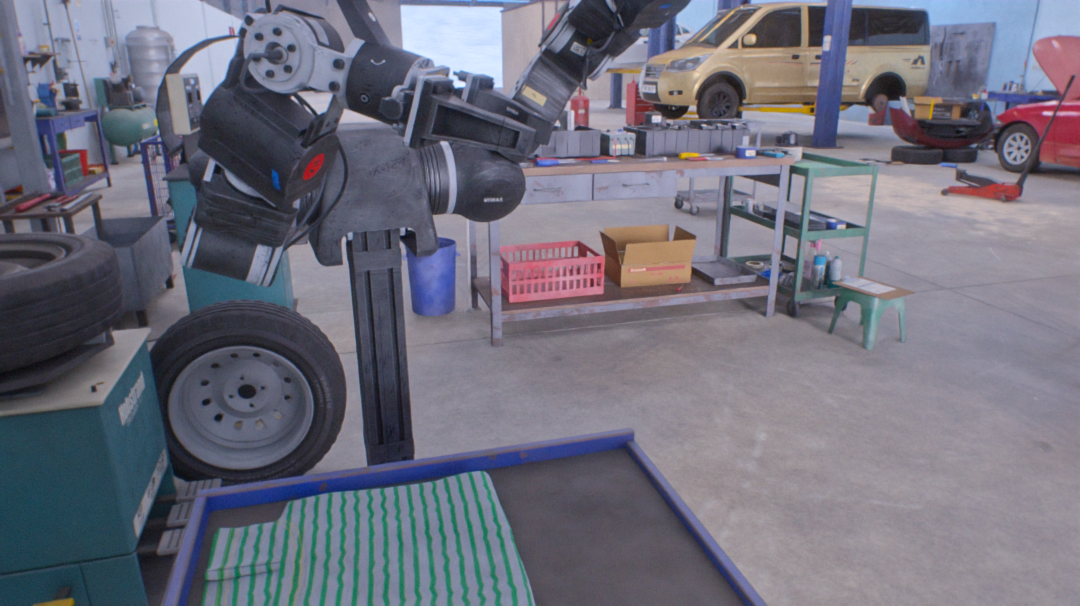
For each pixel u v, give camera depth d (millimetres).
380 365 952
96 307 1597
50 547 1617
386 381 962
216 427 2256
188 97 3266
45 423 1533
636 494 714
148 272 3764
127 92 9453
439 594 567
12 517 1572
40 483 1568
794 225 3737
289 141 549
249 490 689
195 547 613
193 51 3824
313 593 570
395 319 951
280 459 2232
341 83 497
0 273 1655
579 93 13500
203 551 627
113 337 1726
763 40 12465
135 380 1818
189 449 2137
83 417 1552
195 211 595
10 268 1651
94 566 1660
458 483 702
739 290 3733
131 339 1879
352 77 501
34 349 1466
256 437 2296
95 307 1590
